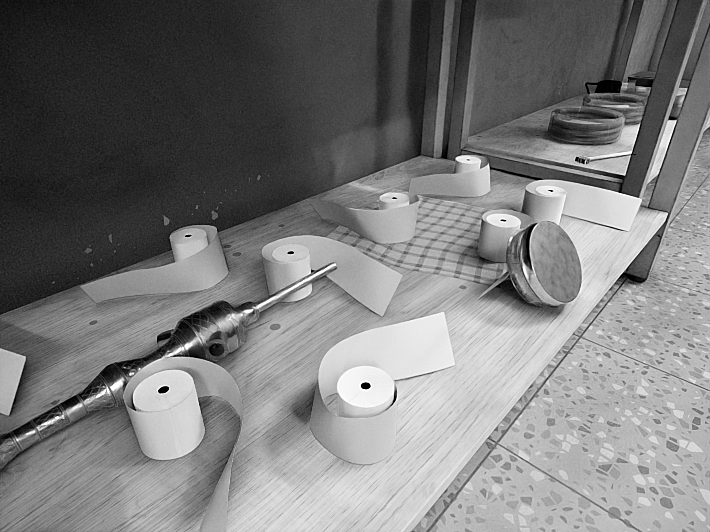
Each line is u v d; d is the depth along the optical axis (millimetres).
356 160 1089
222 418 454
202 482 395
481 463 591
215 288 658
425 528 520
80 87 628
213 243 652
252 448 424
